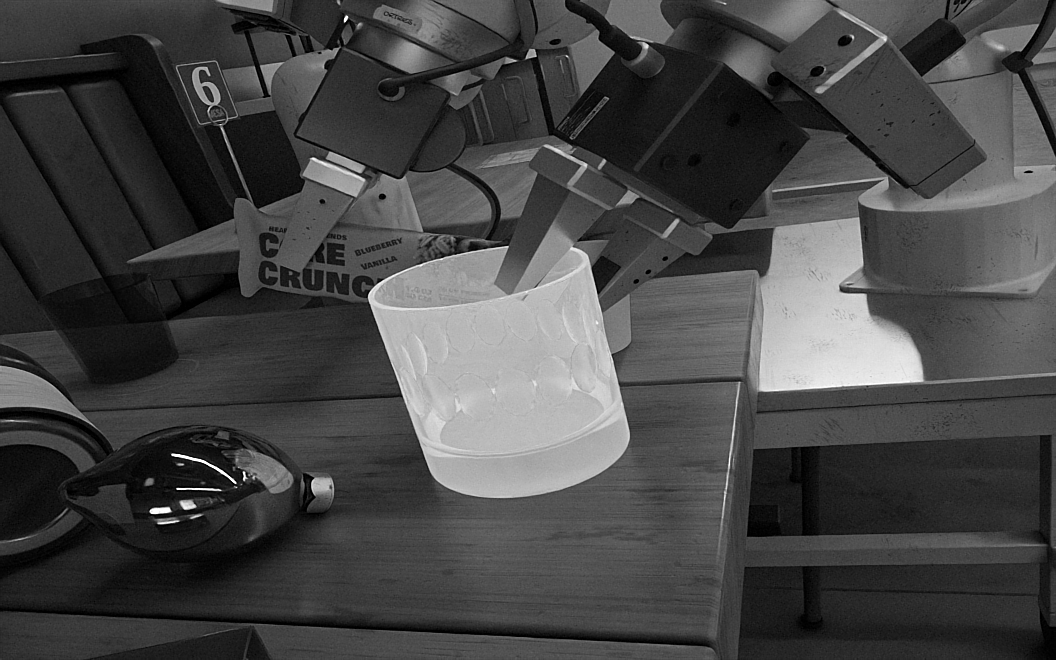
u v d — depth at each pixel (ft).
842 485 4.768
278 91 2.173
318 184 1.242
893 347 1.761
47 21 5.629
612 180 0.999
